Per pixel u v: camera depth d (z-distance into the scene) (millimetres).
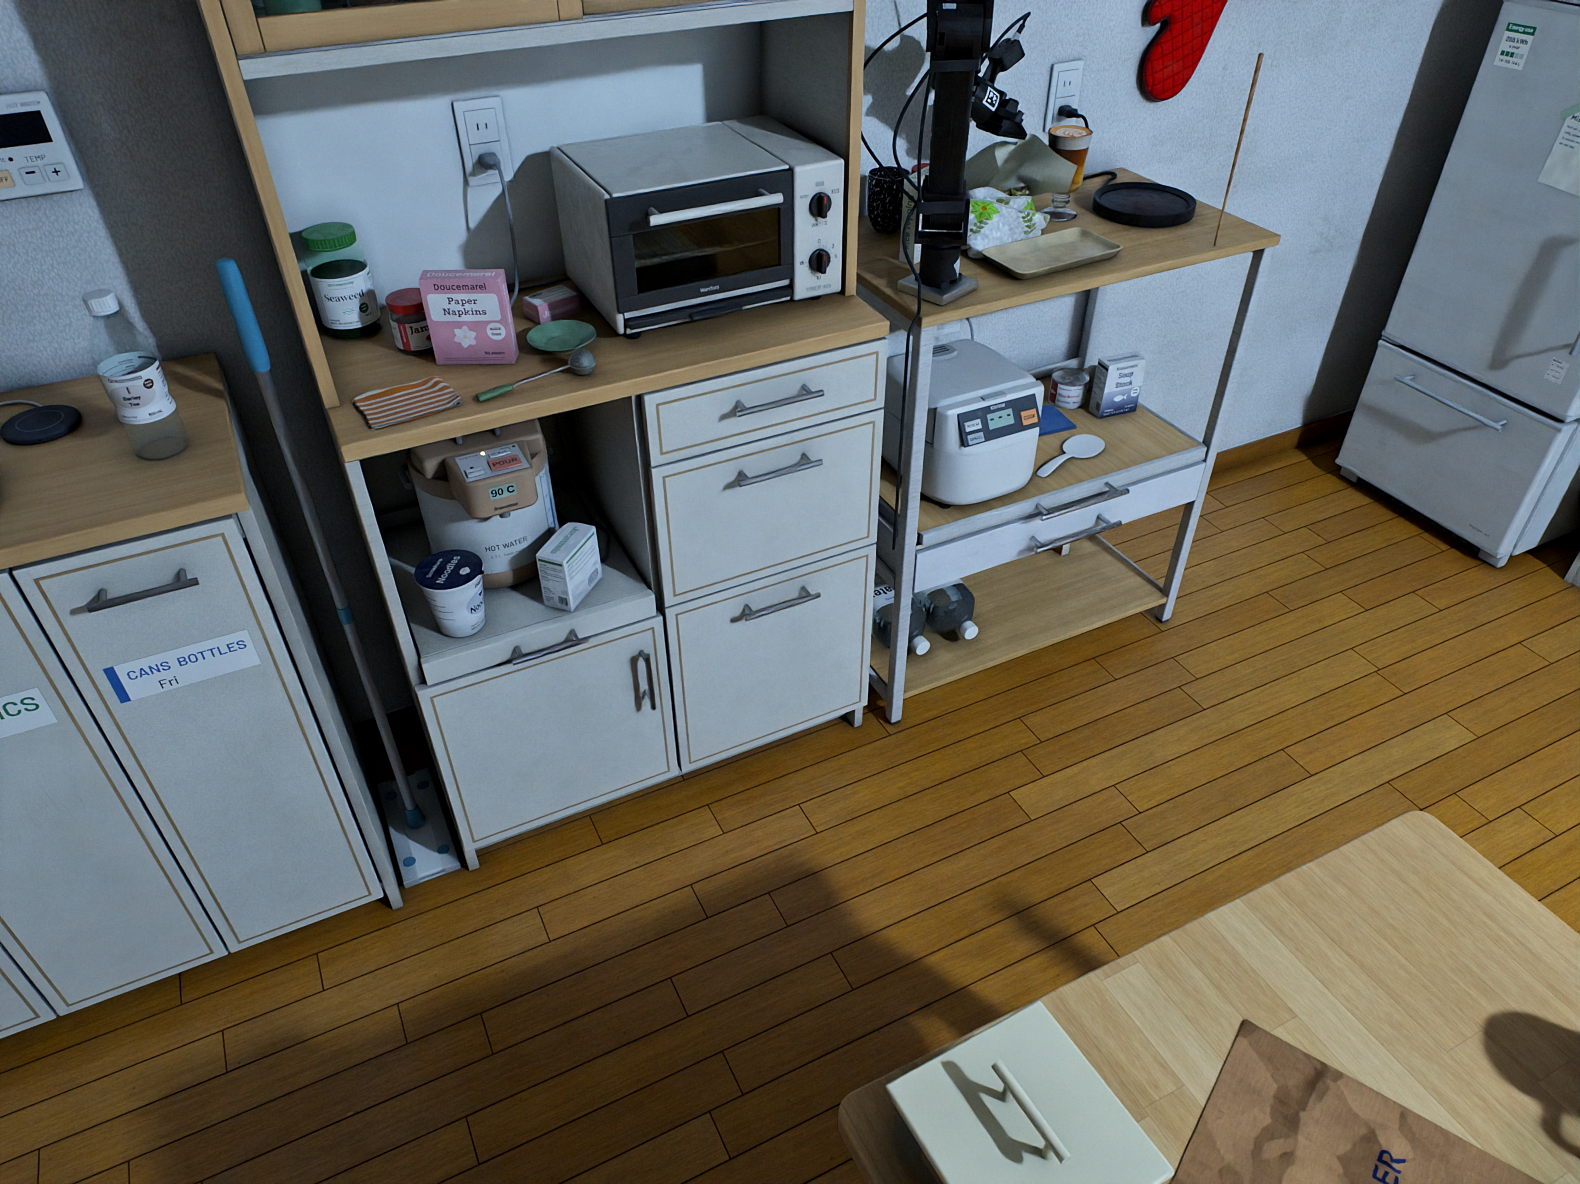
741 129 1665
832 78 1547
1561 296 2251
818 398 1655
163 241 1514
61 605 1293
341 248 1515
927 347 1681
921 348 1677
